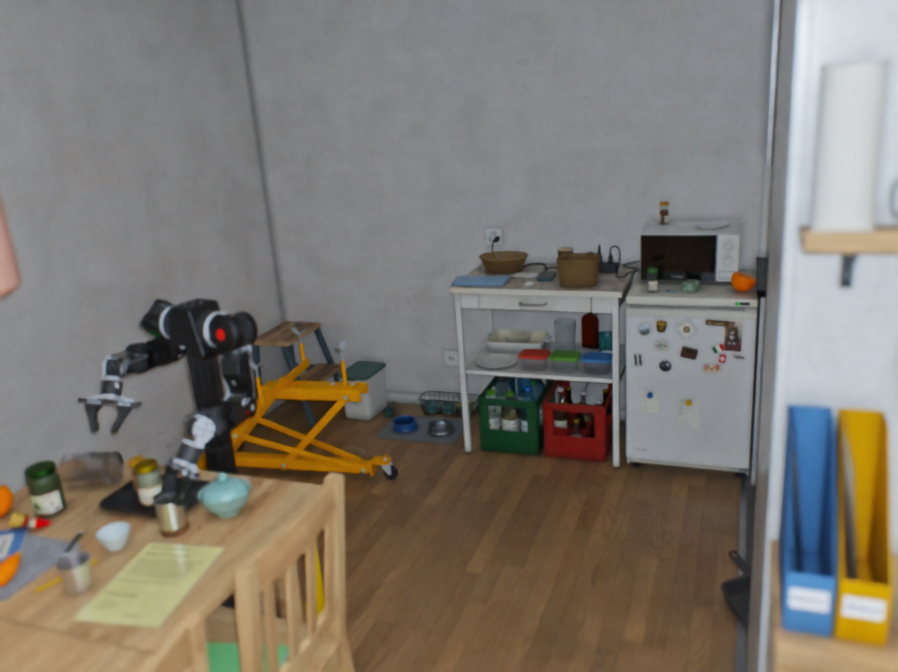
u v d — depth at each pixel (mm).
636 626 2639
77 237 3256
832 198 1212
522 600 2812
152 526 2051
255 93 4343
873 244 1181
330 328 4658
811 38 1246
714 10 3443
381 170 4227
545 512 3365
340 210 4389
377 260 4407
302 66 4197
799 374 1415
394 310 4470
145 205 3618
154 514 2098
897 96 1231
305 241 4530
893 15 1200
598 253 3596
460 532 3263
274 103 4322
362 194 4311
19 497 2258
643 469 3663
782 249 1426
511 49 3794
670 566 2940
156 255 3700
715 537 3099
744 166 3599
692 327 3297
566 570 2963
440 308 4365
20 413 3032
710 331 3284
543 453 3889
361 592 2923
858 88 1151
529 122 3874
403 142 4134
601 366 3727
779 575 1416
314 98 4231
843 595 1228
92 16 3281
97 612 1718
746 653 2482
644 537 3134
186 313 2193
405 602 2848
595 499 3437
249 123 4346
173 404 3855
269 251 4582
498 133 3944
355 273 4482
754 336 3234
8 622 1707
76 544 1985
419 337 4469
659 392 3445
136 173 3556
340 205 4379
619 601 2768
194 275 3963
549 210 3978
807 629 1268
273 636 1652
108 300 3430
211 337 2179
